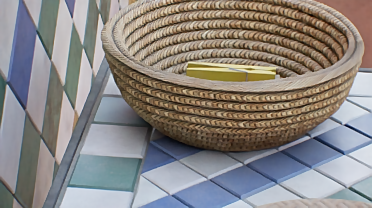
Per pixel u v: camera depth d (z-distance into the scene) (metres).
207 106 0.762
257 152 0.812
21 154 0.855
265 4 0.916
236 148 0.806
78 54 1.082
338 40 0.860
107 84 0.914
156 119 0.792
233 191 0.761
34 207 0.916
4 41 0.779
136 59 0.787
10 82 0.802
